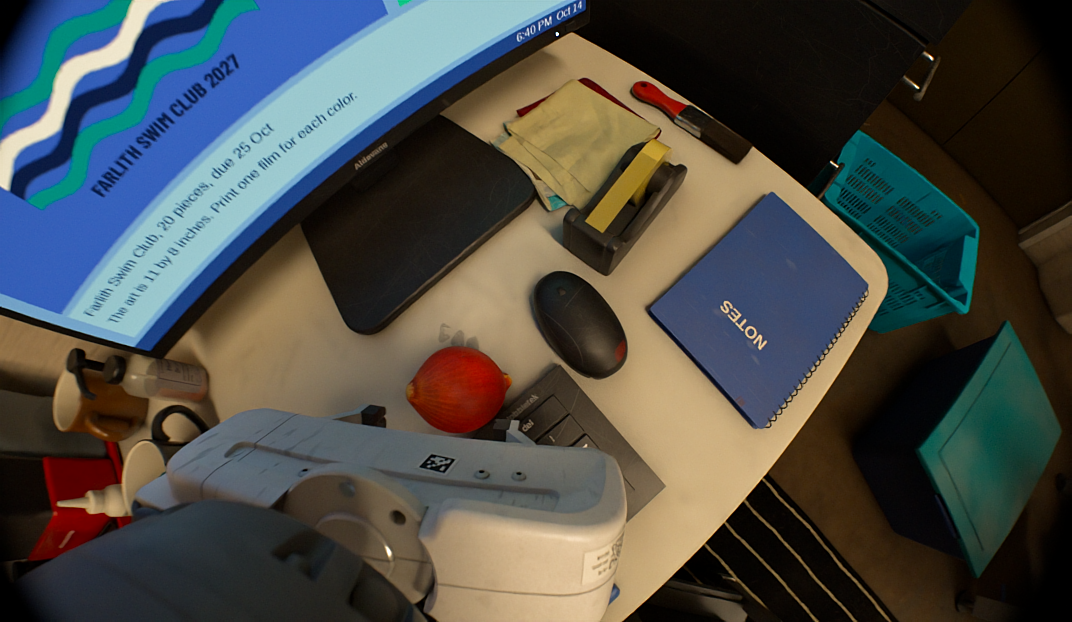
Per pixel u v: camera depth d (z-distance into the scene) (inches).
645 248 13.88
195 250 9.25
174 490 4.07
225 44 6.25
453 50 10.91
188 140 7.11
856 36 9.64
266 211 10.38
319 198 11.66
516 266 14.13
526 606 3.86
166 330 10.04
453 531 3.79
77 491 9.58
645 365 12.48
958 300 27.06
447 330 13.56
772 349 11.72
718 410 11.72
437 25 9.80
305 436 5.88
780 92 14.07
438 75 11.31
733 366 11.69
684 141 15.42
